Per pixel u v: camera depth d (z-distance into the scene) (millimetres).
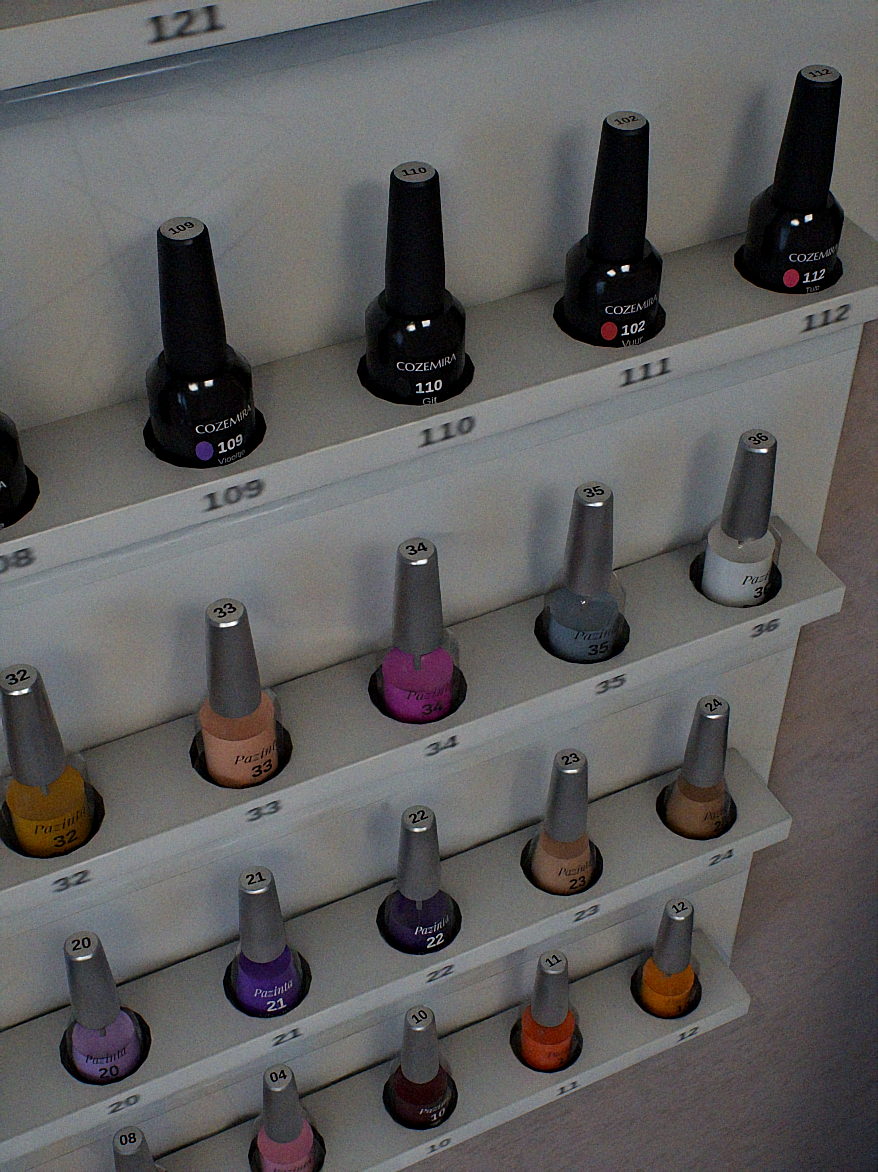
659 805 766
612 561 608
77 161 454
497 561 631
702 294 546
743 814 749
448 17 477
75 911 649
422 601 572
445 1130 790
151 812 569
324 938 700
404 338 491
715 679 745
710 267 558
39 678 523
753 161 562
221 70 456
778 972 987
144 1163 719
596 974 853
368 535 592
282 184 487
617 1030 829
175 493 473
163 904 671
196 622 581
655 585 651
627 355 522
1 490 458
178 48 390
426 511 597
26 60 376
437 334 492
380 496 583
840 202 593
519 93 504
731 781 763
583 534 592
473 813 727
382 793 689
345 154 490
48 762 539
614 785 762
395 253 481
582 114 519
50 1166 752
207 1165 777
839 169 582
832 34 543
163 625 575
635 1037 827
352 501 578
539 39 495
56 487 475
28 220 458
